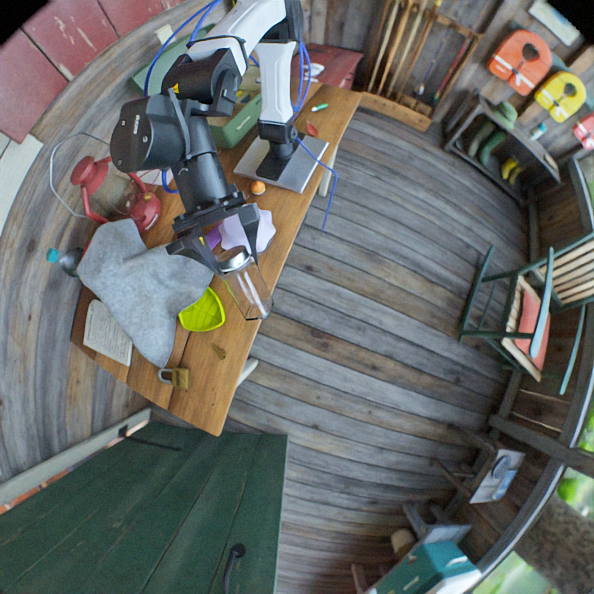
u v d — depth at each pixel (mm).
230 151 548
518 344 804
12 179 151
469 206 1298
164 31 195
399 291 1279
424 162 1307
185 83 125
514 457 757
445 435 1253
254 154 532
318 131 550
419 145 1312
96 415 751
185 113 133
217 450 1007
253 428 1259
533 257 1190
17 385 312
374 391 1263
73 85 151
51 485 366
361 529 1232
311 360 1269
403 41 671
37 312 377
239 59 134
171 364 531
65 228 397
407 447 1252
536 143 737
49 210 316
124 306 407
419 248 1287
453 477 972
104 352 520
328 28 749
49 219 329
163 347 521
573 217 730
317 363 1268
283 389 1264
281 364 1268
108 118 331
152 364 531
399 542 1091
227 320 534
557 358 833
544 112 479
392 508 1237
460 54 543
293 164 530
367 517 1235
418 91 977
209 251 290
